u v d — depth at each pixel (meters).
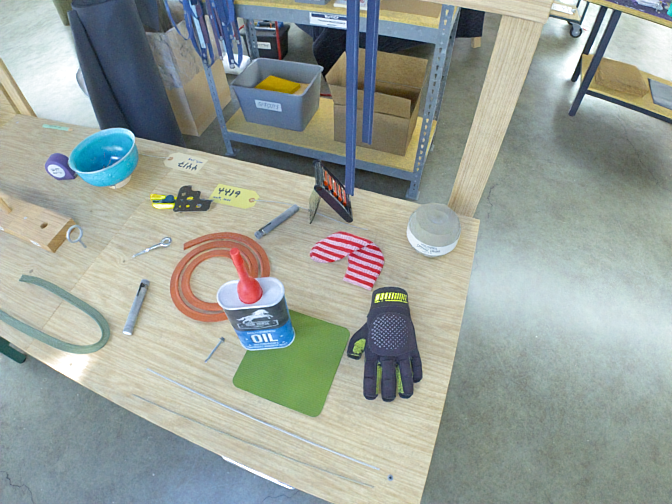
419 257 0.817
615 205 2.102
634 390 1.466
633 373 1.511
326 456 0.591
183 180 0.974
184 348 0.704
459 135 2.484
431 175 2.258
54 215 0.872
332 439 0.606
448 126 2.543
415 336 0.682
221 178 0.974
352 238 0.819
